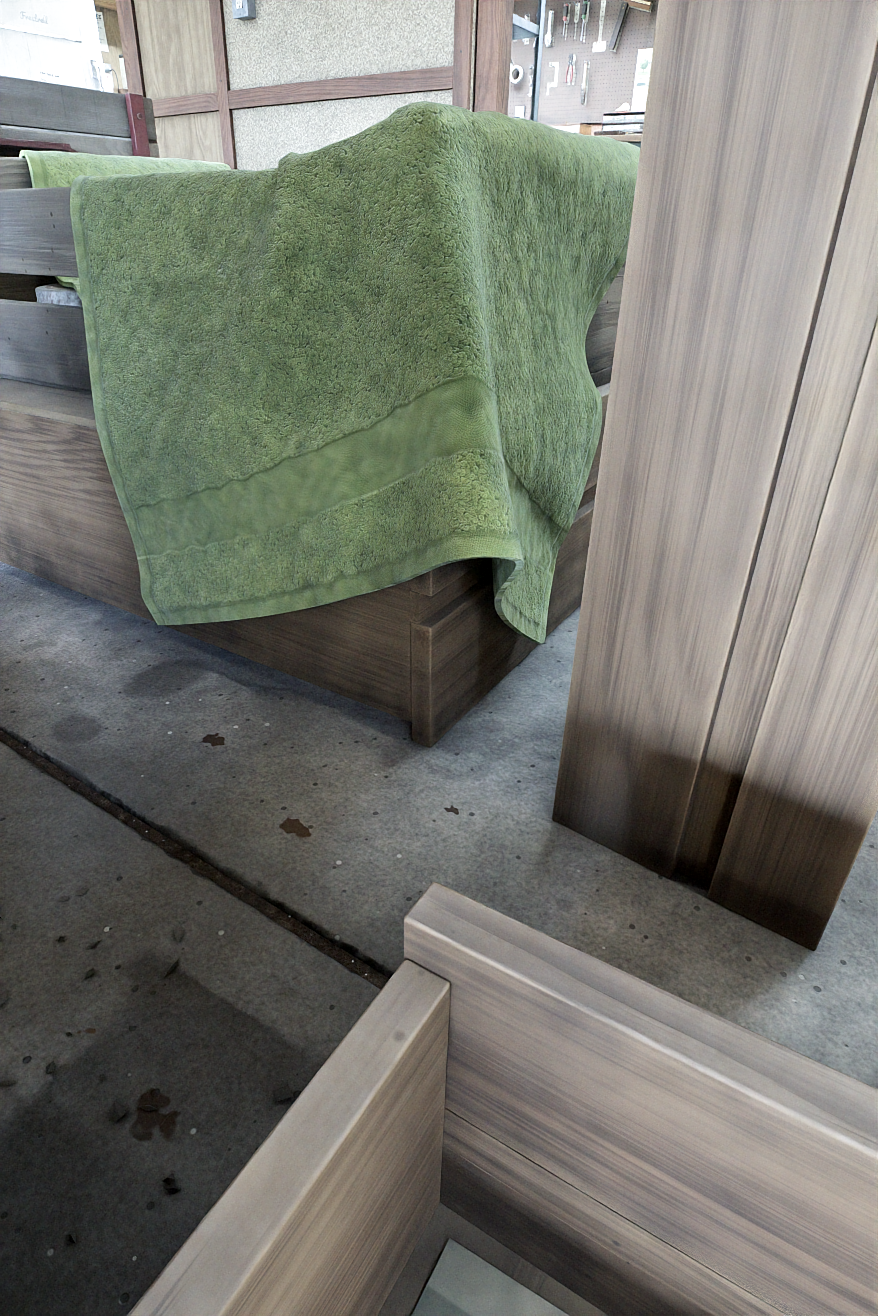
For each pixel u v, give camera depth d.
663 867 0.337
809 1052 0.266
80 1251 0.208
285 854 0.346
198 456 0.411
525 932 0.154
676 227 0.230
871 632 0.242
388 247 0.327
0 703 0.448
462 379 0.313
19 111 1.994
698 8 0.204
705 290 0.232
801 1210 0.132
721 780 0.308
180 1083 0.252
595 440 0.473
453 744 0.424
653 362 0.251
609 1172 0.158
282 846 0.351
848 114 0.193
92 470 0.478
